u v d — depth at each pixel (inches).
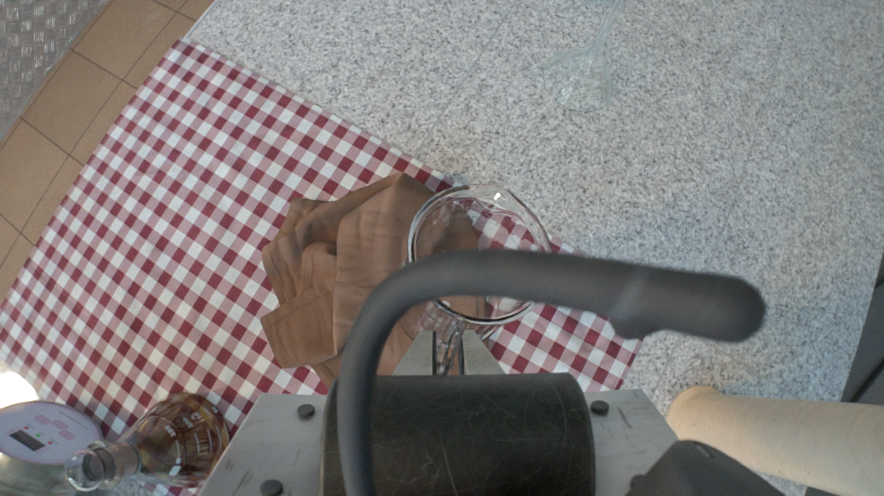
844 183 19.02
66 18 56.09
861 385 20.77
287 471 5.14
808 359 17.22
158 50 58.86
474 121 19.17
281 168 18.54
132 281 17.43
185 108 19.08
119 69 58.22
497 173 18.70
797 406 11.00
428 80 19.55
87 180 18.32
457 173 18.67
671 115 19.46
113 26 59.86
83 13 58.25
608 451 5.38
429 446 4.74
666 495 2.03
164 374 16.69
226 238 17.88
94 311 17.12
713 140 19.26
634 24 20.47
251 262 17.70
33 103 57.11
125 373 16.64
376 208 16.46
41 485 12.46
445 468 4.65
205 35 19.98
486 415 4.94
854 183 19.03
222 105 19.12
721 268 18.02
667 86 19.77
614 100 19.53
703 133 19.32
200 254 17.73
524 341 17.24
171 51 19.73
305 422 6.12
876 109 20.00
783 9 21.14
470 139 18.99
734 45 20.44
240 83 19.36
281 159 18.62
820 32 20.92
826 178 19.04
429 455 4.70
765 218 18.53
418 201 16.86
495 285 1.98
